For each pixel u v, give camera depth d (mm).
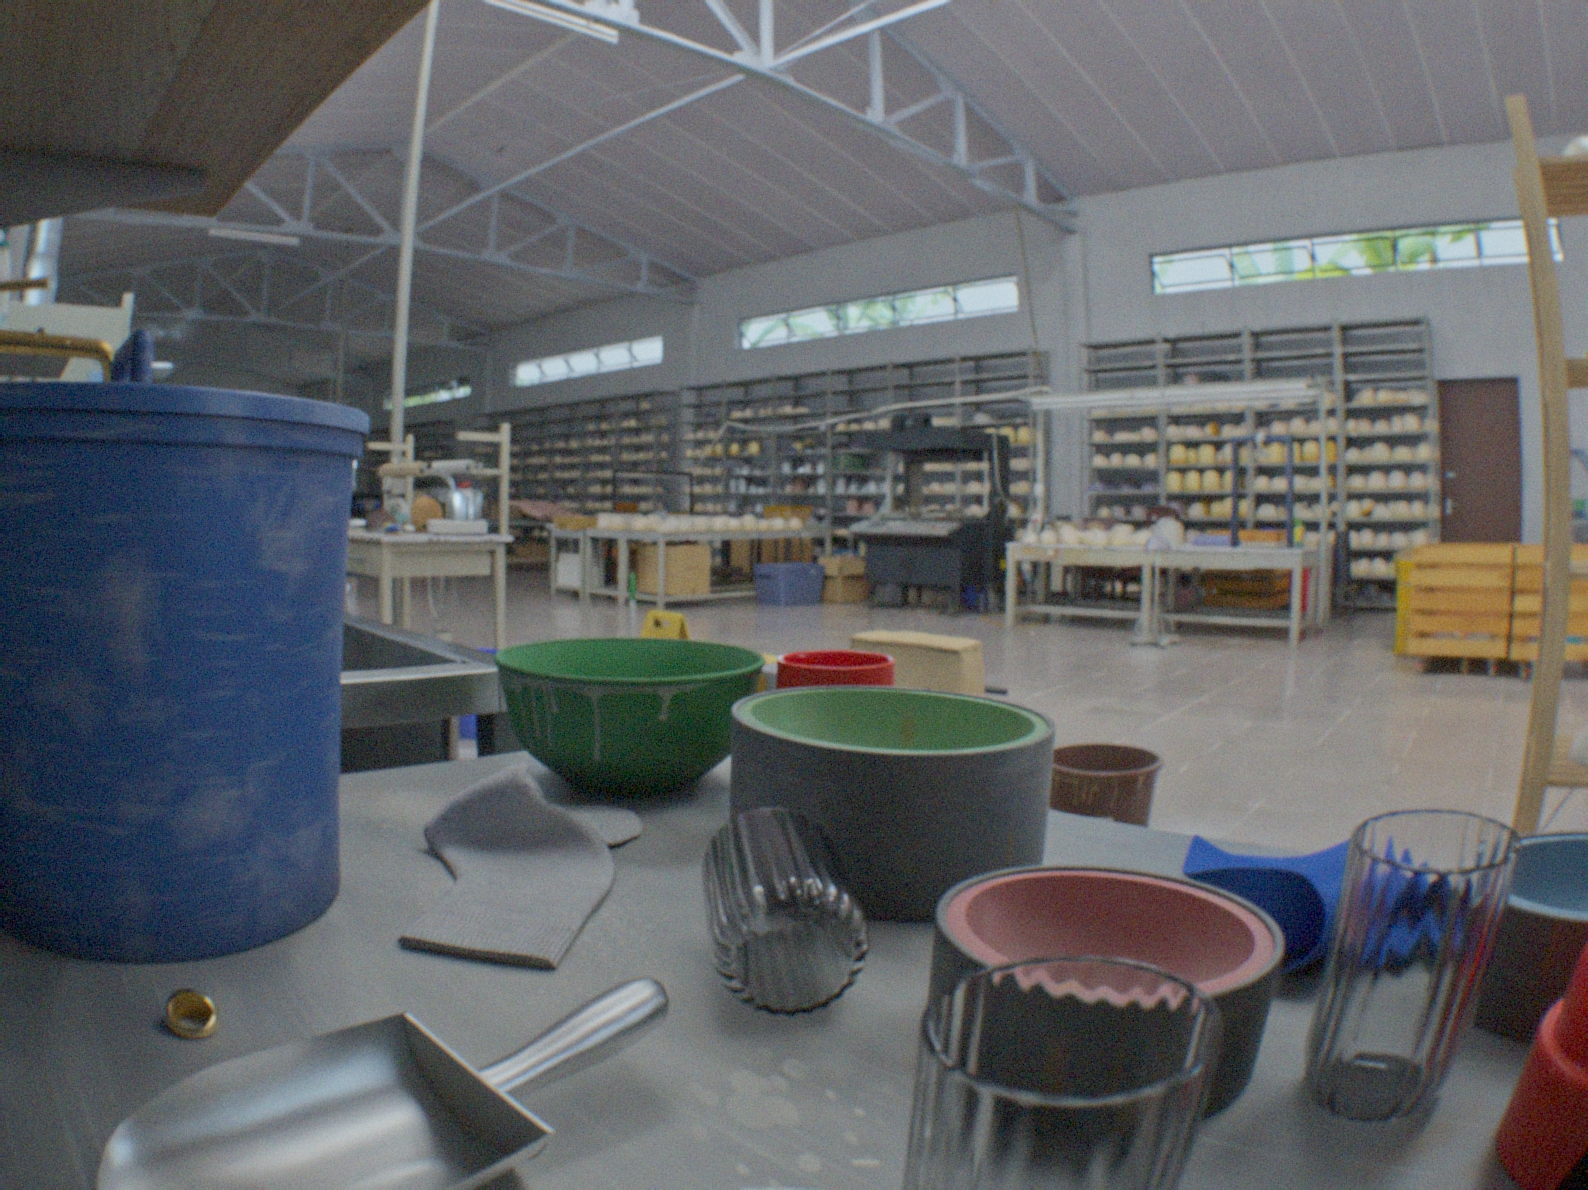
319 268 18234
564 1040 279
